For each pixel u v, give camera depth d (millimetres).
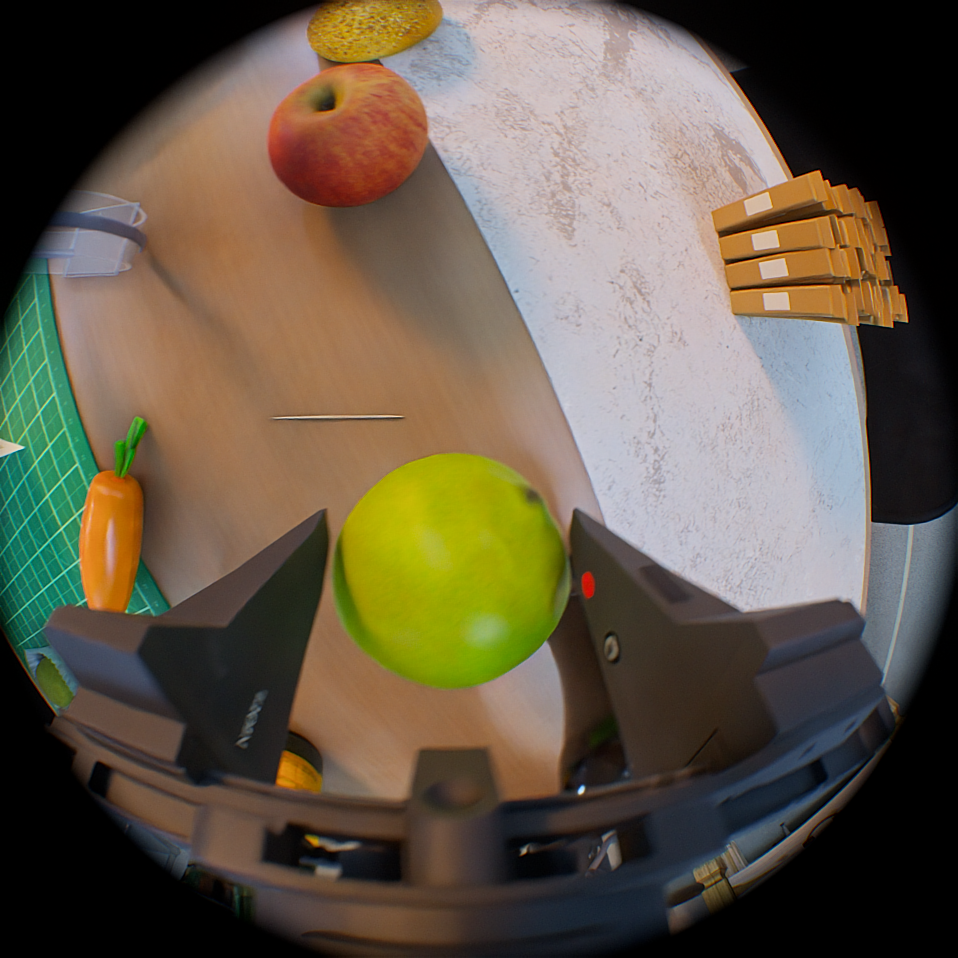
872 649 1342
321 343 197
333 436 208
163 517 211
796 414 221
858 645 50
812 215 129
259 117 159
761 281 169
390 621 106
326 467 212
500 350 204
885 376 295
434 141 173
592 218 188
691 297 200
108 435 196
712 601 78
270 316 191
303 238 183
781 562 246
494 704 255
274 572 89
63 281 166
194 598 76
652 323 203
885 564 1202
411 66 157
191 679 57
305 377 200
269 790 52
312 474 212
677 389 212
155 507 209
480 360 205
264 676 82
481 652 106
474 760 50
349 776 268
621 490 224
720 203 187
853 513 245
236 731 68
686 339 206
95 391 189
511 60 159
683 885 1876
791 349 210
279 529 218
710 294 200
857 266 109
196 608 73
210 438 203
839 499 240
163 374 192
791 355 211
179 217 170
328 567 225
